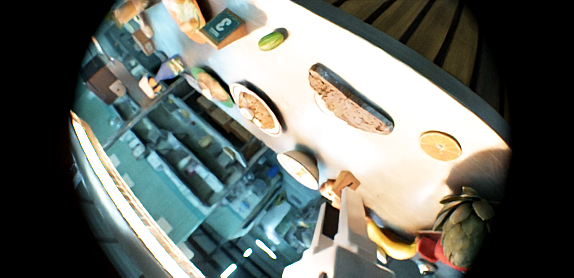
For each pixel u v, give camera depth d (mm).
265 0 301
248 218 5969
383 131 328
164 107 2924
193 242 5727
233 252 8619
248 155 2849
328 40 284
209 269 5348
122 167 2642
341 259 96
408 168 374
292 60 372
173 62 826
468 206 264
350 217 134
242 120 936
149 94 820
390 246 584
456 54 281
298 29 305
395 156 376
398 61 236
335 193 548
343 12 268
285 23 313
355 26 256
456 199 319
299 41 323
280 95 505
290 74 409
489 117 209
